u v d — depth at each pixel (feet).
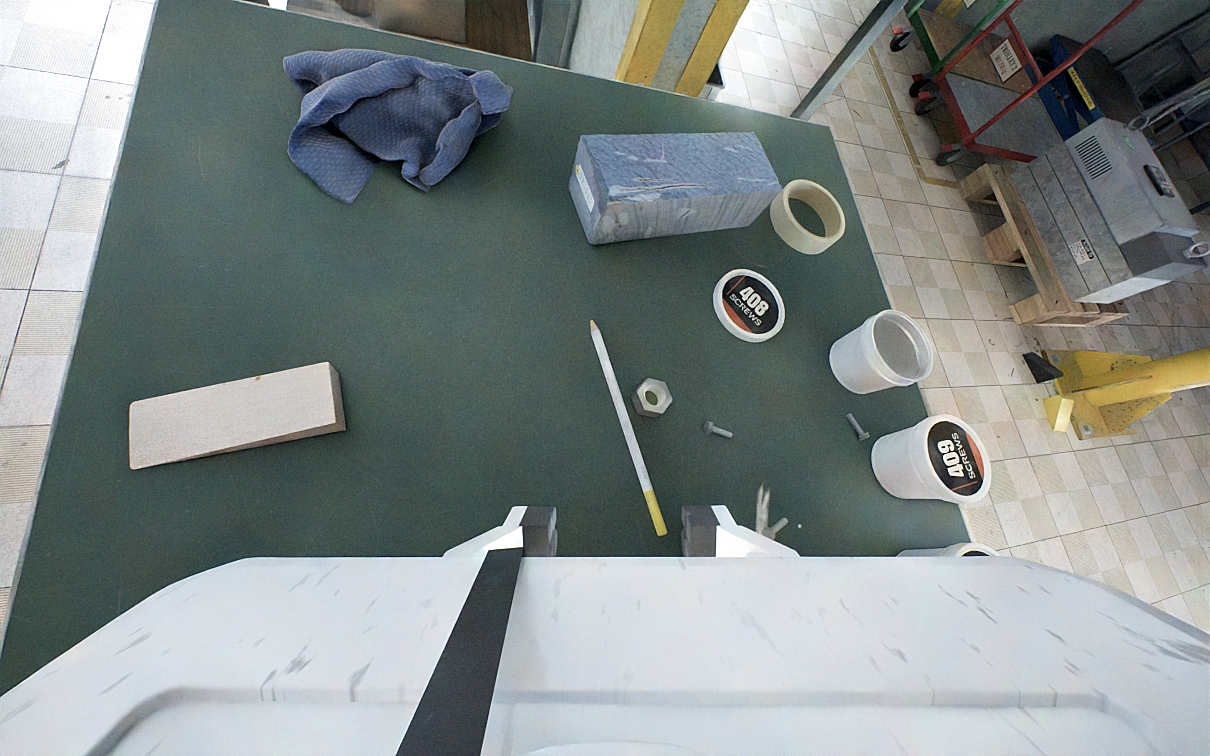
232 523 0.912
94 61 3.666
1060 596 0.273
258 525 0.924
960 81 7.134
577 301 1.330
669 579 0.298
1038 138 7.361
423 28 3.419
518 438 1.147
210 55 1.217
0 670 0.754
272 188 1.155
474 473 1.087
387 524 0.996
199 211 1.082
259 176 1.154
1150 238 5.579
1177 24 8.538
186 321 1.000
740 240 1.623
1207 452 7.046
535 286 1.302
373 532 0.983
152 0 3.989
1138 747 0.189
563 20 2.714
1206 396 7.599
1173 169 10.519
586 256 1.391
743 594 0.282
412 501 1.026
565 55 3.092
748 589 0.287
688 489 1.249
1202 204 9.361
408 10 3.284
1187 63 8.412
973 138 6.622
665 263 1.480
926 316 5.954
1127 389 5.981
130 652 0.241
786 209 1.635
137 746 0.196
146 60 1.159
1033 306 6.330
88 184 3.368
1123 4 8.016
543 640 0.245
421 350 1.141
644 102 1.697
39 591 0.797
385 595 0.286
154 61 1.164
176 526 0.883
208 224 1.079
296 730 0.203
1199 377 5.408
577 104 1.586
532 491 1.116
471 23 3.683
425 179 1.262
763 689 0.212
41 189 3.263
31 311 3.019
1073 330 6.963
